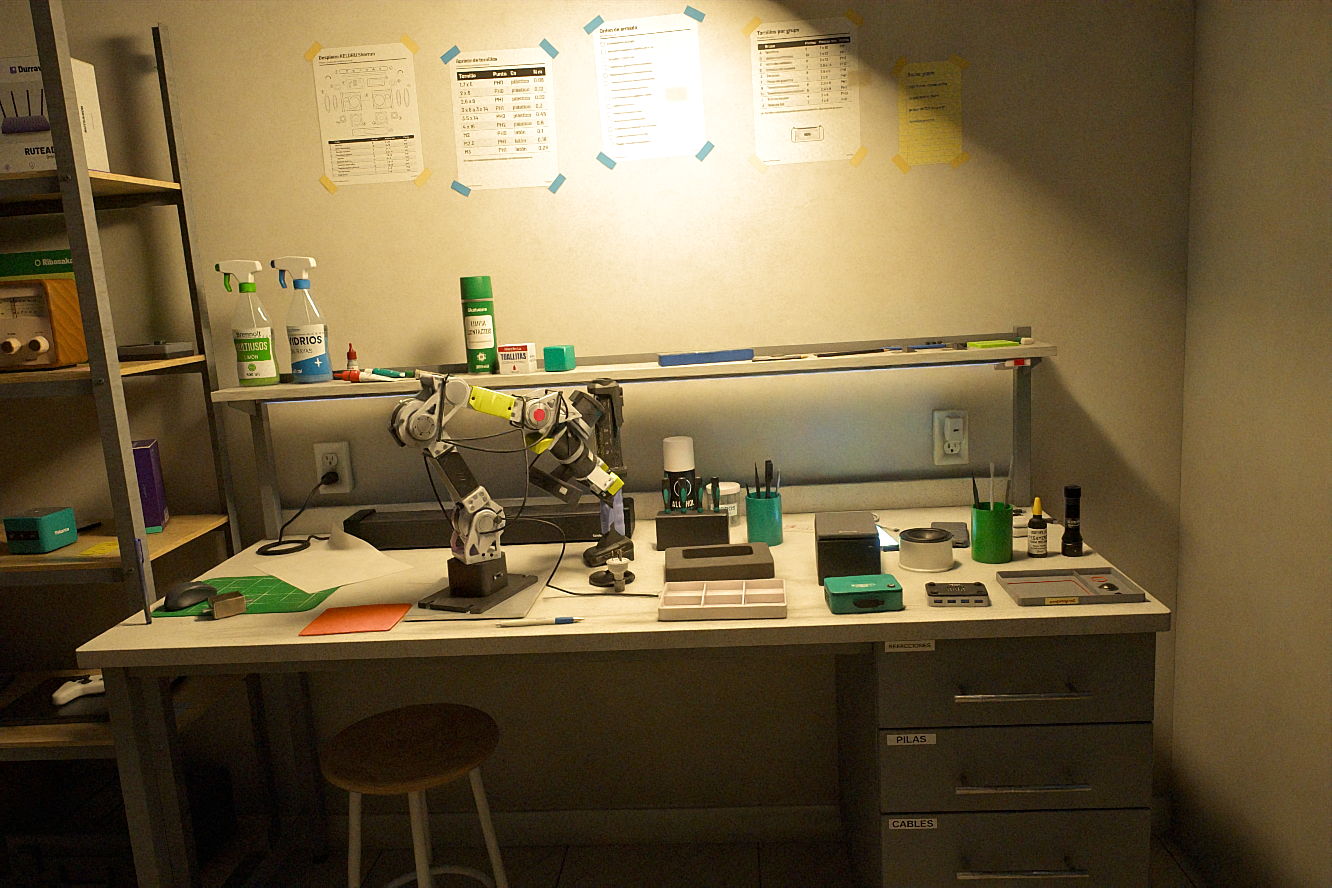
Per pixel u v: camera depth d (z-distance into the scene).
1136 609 1.479
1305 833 1.720
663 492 1.935
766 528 1.918
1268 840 1.845
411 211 2.140
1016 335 2.029
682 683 2.295
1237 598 1.916
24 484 2.313
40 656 2.391
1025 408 2.061
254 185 2.152
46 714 2.047
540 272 2.145
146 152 2.154
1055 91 2.011
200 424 2.258
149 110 2.137
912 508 2.147
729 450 2.189
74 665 2.389
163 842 1.724
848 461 2.176
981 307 2.098
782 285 2.117
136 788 1.676
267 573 1.955
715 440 2.187
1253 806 1.894
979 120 2.031
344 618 1.650
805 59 2.031
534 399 1.691
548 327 2.166
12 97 1.834
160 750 1.945
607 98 2.070
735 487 2.077
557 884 2.233
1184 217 2.039
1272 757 1.816
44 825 2.089
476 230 2.138
